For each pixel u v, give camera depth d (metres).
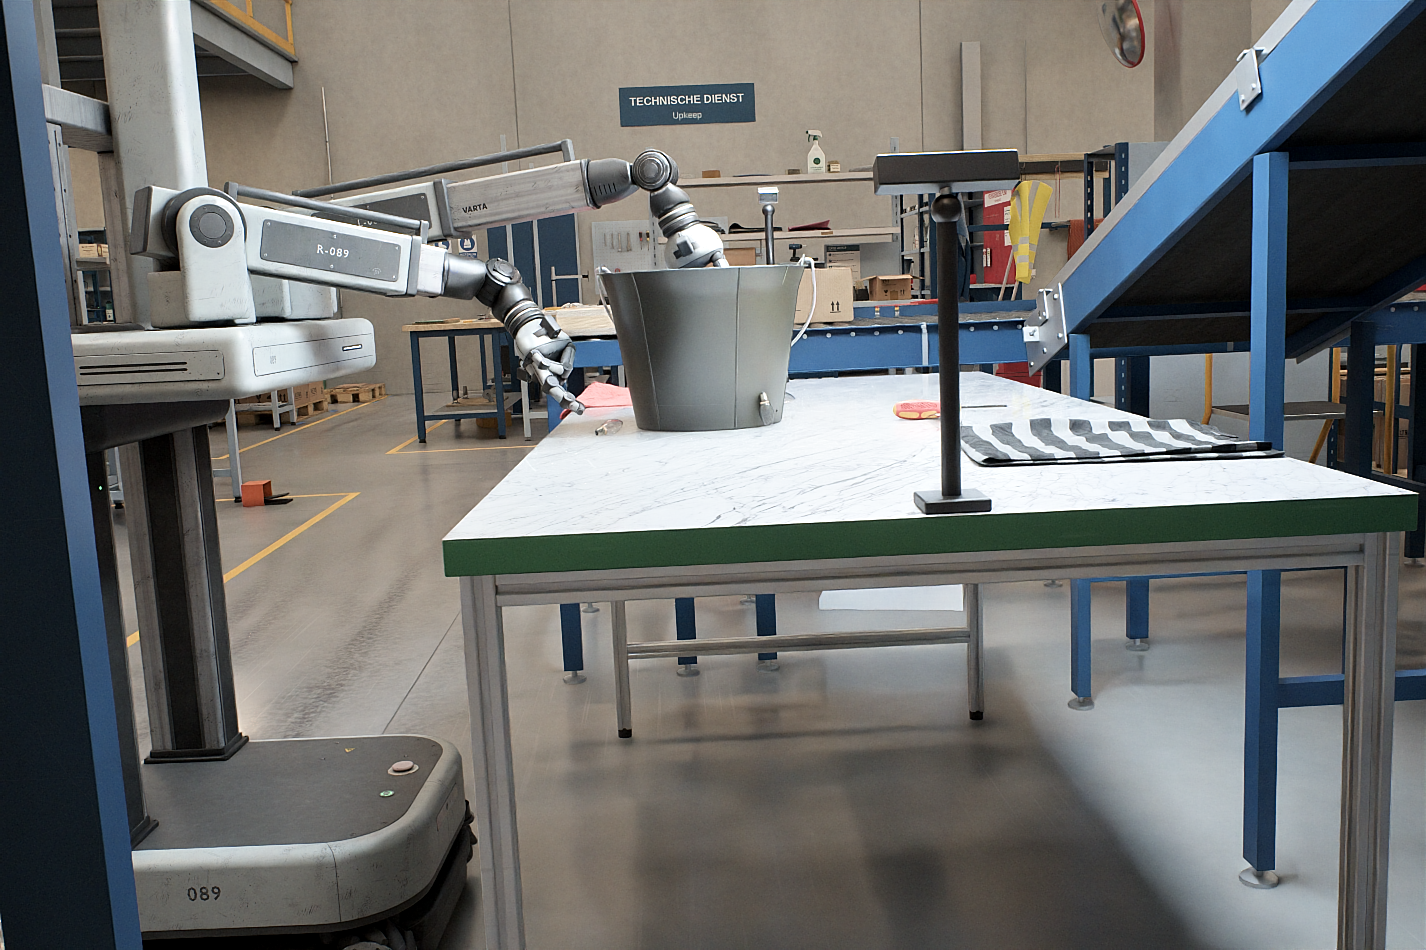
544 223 13.517
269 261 1.694
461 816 2.064
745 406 1.849
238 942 1.784
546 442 1.793
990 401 2.106
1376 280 2.721
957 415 1.120
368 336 2.107
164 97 1.777
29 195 0.641
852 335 3.225
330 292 2.039
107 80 1.777
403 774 1.987
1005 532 1.102
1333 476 1.215
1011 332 3.250
